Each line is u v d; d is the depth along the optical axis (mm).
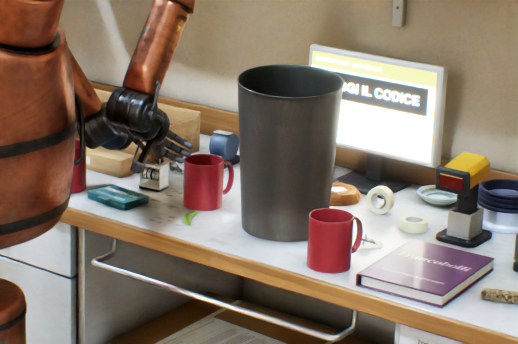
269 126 2469
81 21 3438
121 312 2895
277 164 2496
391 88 2816
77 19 3444
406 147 2827
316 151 2502
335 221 2472
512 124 2792
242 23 3141
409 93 2794
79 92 2687
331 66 2892
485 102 2817
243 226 2619
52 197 2301
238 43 3161
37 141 2227
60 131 2277
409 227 2639
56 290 2798
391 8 2899
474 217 2589
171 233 2594
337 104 2515
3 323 2371
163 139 2463
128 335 2885
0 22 2152
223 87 3216
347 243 2417
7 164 2198
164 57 2364
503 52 2768
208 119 3242
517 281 2416
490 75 2797
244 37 3147
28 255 2825
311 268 2435
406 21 2885
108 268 2621
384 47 2931
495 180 2747
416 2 2861
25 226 2266
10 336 2392
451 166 2541
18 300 2417
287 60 3089
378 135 2861
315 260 2423
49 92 2229
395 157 2849
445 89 2766
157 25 2357
